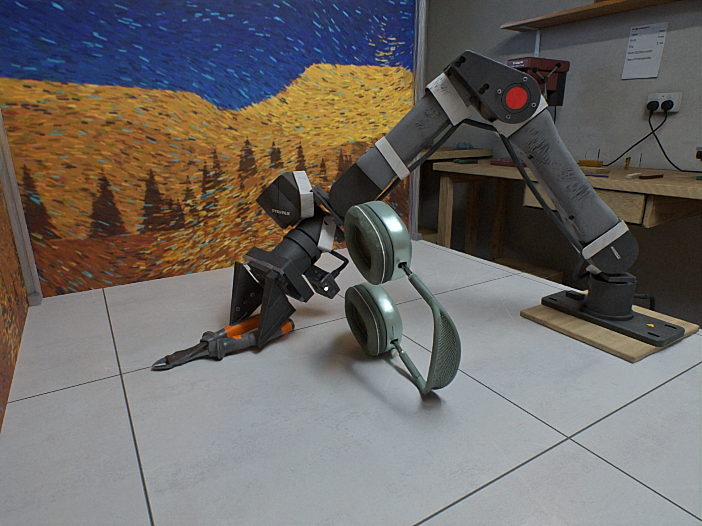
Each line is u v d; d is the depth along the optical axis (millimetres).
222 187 937
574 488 383
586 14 1989
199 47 849
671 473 399
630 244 632
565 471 402
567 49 2183
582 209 622
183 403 504
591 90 2120
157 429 461
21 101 733
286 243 644
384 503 369
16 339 624
